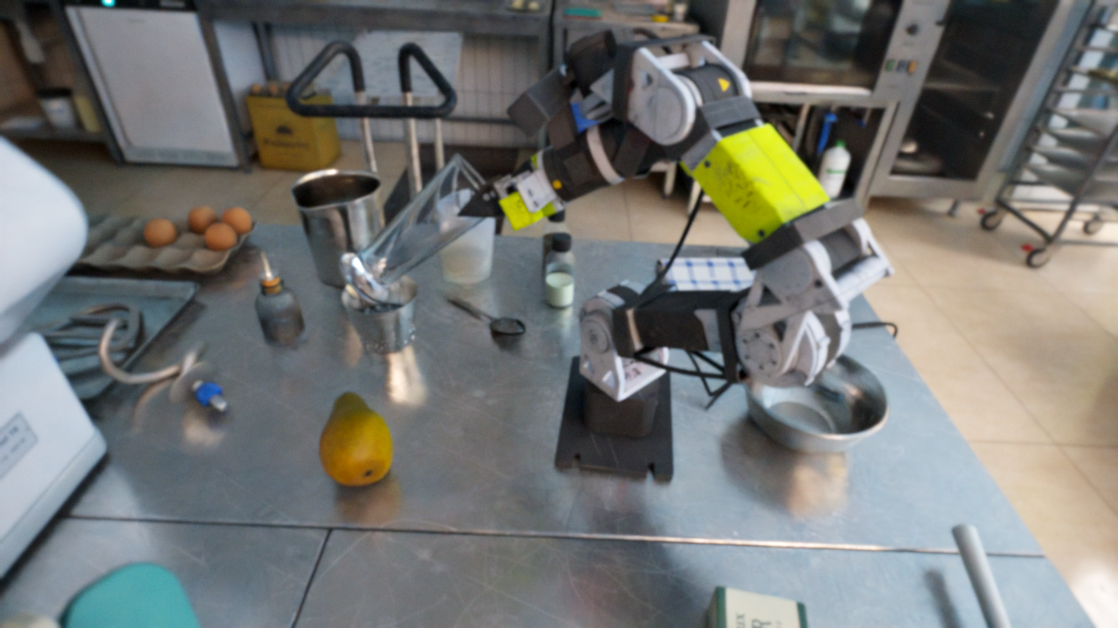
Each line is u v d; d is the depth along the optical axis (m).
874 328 0.883
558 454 0.648
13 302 0.407
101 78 3.030
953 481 0.654
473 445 0.665
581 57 0.516
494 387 0.743
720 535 0.586
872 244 0.443
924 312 2.455
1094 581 1.496
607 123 0.530
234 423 0.676
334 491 0.607
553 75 0.543
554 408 0.718
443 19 2.822
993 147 2.924
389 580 0.533
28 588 0.513
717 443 0.684
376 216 0.878
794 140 2.868
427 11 2.797
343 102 3.639
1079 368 2.198
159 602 0.301
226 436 0.660
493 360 0.785
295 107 1.315
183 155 3.235
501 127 3.712
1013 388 2.089
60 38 3.360
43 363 0.543
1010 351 2.264
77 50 2.932
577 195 0.562
